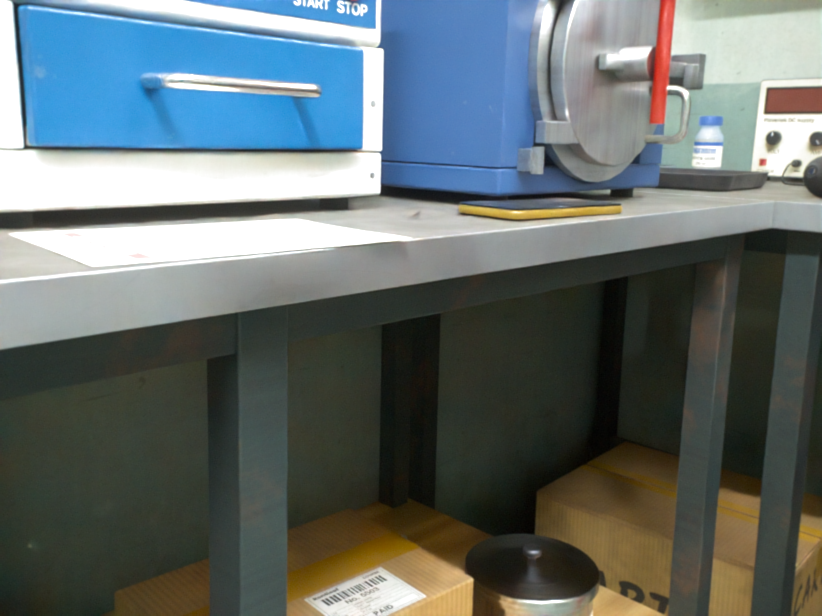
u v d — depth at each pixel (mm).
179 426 1148
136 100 559
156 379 1112
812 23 1555
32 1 520
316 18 666
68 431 1039
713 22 1677
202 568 923
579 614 963
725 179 1079
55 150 541
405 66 831
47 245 473
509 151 769
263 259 466
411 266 551
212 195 623
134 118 560
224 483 522
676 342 1811
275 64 631
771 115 1361
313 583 896
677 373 1818
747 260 1684
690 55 896
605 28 798
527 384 1723
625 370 1905
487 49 758
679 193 1050
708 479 1001
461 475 1611
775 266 1649
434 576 916
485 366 1614
